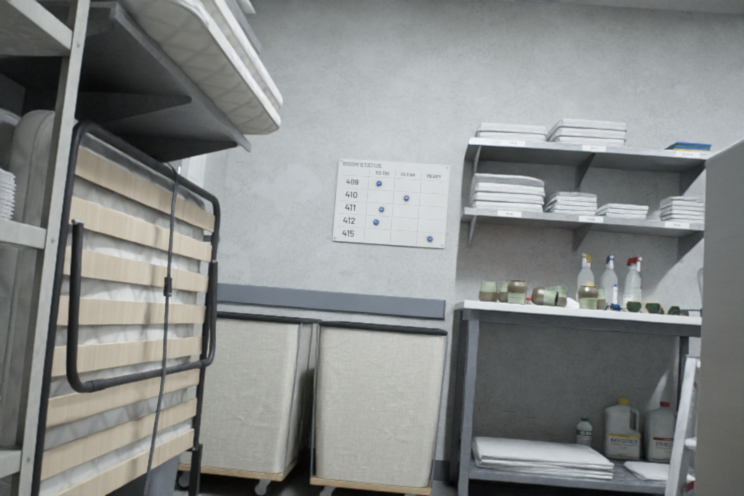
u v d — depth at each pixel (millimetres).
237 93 1789
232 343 2828
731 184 523
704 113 3513
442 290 3519
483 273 3512
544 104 3580
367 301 3521
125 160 1581
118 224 1505
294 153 3651
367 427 2764
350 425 2769
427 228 3545
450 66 3638
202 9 1368
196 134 2161
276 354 2810
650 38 3575
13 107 1742
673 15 3579
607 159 3337
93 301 1412
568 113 3566
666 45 3565
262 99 1910
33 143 1257
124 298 1583
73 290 1263
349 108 3654
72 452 1360
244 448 2801
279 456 2802
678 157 3112
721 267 531
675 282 3437
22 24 1044
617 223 3094
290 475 3284
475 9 3661
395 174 3587
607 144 3156
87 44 1439
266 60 3716
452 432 3358
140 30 1355
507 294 2783
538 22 3628
